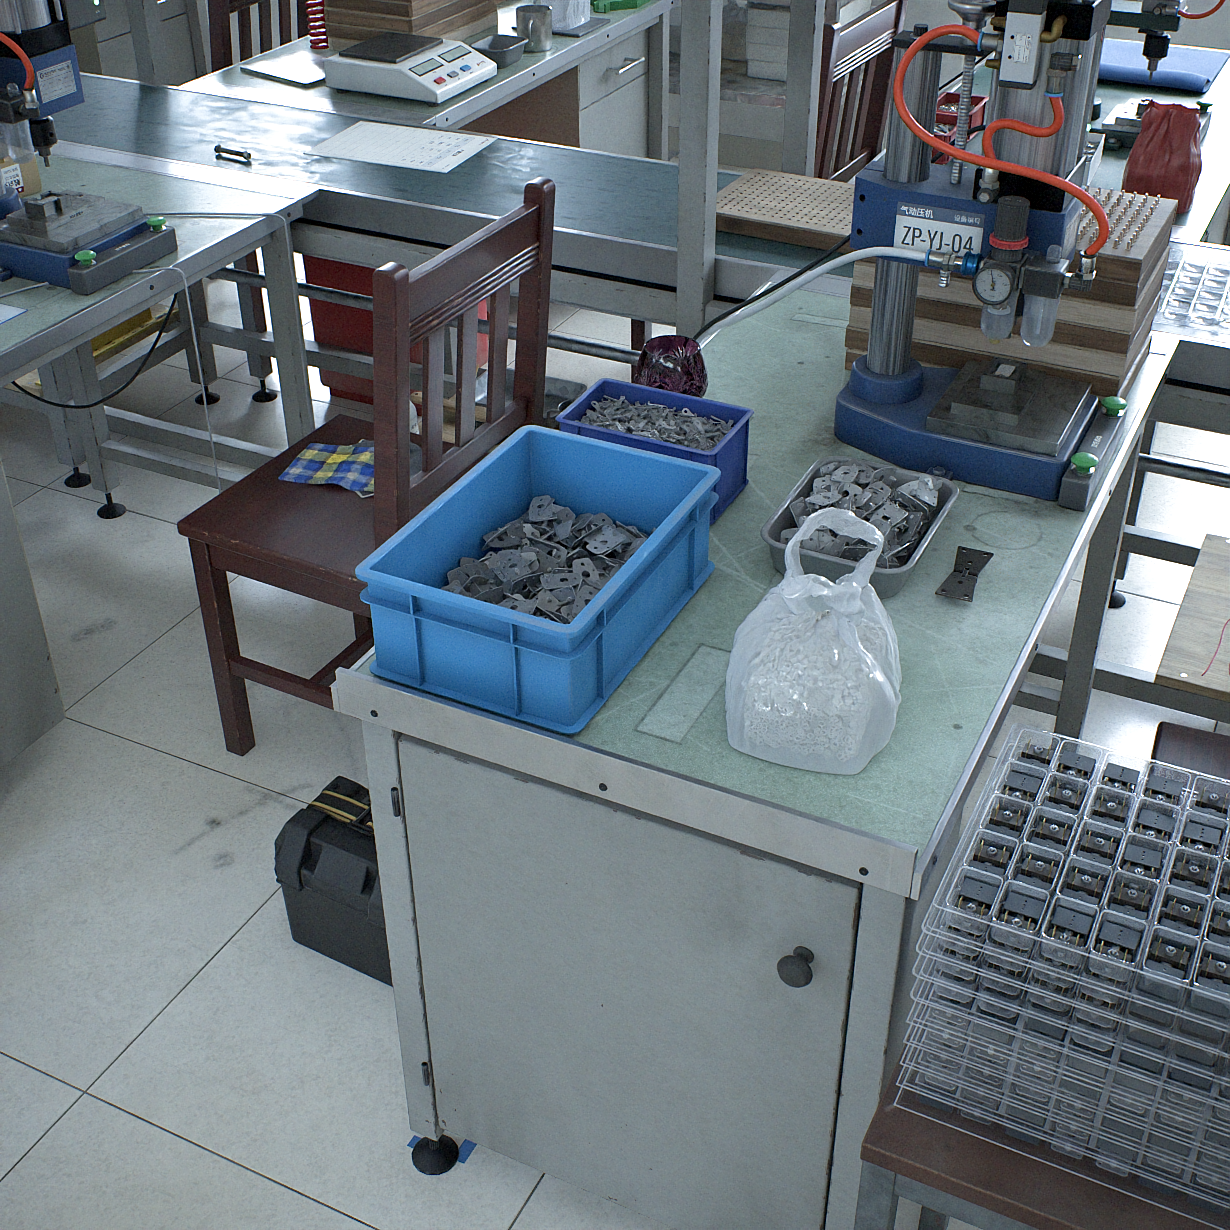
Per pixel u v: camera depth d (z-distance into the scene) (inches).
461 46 129.45
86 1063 82.83
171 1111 80.23
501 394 92.62
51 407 130.16
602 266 101.22
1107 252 74.65
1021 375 74.55
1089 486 70.50
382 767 63.16
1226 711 95.31
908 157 69.83
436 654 59.24
